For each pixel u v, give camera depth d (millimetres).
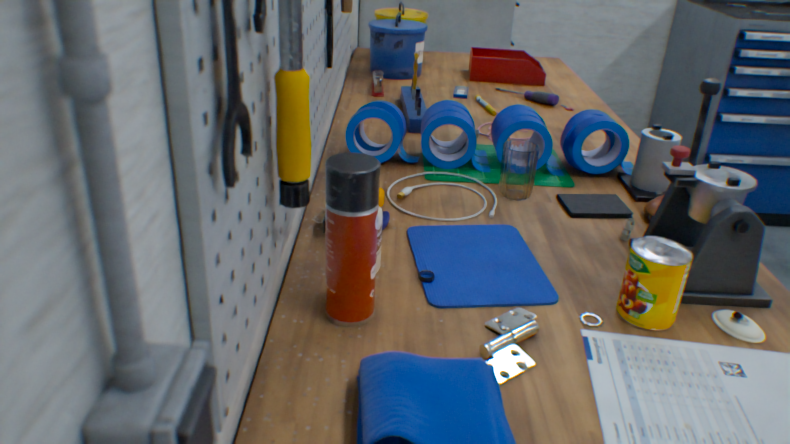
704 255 884
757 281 978
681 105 3264
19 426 264
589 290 933
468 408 660
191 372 353
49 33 273
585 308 891
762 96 2883
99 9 318
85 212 313
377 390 655
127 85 356
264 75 643
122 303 317
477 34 2516
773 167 3070
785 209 3167
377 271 944
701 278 900
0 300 247
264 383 725
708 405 725
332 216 768
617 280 962
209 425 387
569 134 1322
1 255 246
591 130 1268
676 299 835
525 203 1193
